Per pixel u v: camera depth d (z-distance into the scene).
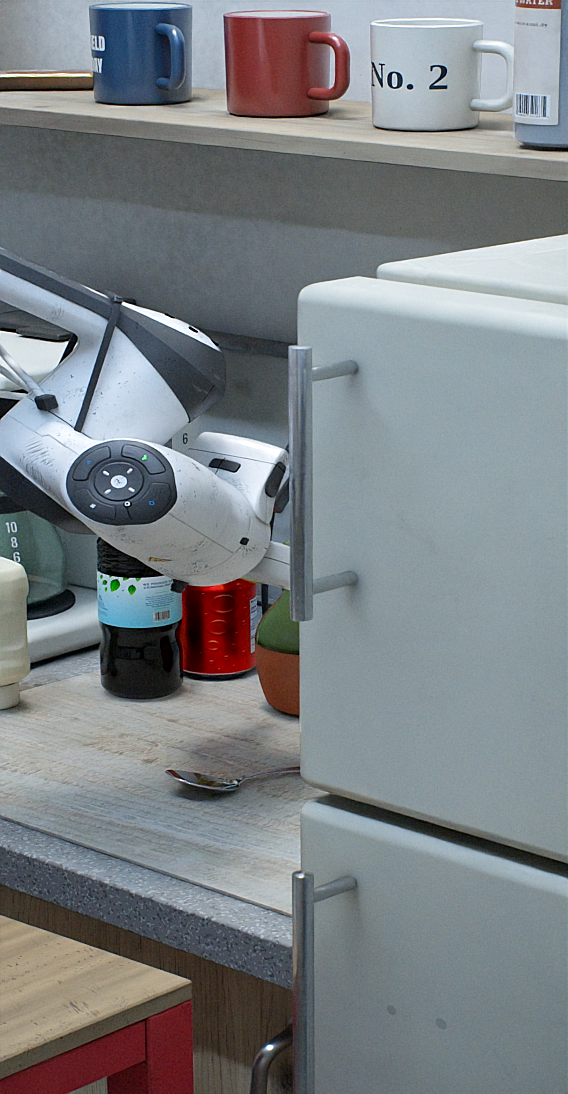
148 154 2.536
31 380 1.907
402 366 1.473
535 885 1.512
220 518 1.873
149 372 1.878
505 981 1.547
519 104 1.988
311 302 1.505
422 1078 1.614
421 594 1.509
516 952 1.535
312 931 1.587
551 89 1.968
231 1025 1.891
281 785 2.048
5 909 2.027
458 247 2.319
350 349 1.494
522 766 1.494
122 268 2.600
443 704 1.520
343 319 1.492
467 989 1.569
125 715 2.208
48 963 1.692
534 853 1.511
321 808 1.615
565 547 1.431
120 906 1.871
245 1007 1.875
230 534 1.907
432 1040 1.600
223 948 1.810
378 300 1.475
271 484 1.963
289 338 2.480
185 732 2.167
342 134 2.102
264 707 2.226
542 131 1.983
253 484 1.948
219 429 2.572
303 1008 1.602
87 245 2.624
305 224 2.429
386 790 1.569
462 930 1.559
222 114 2.246
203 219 2.511
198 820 1.977
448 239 2.324
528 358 1.413
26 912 2.011
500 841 1.523
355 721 1.570
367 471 1.511
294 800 2.016
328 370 1.479
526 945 1.528
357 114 2.241
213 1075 1.918
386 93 2.114
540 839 1.500
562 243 1.622
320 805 1.617
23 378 1.914
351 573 1.536
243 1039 1.886
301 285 2.452
